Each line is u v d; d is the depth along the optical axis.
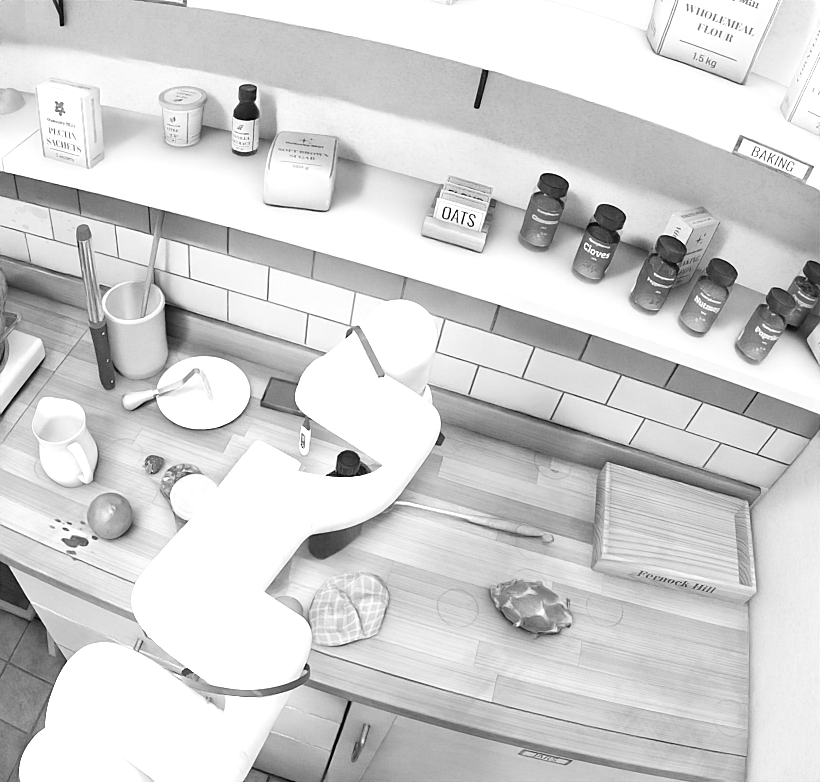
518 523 1.139
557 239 0.938
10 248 1.287
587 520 1.207
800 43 0.704
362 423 0.660
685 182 0.881
